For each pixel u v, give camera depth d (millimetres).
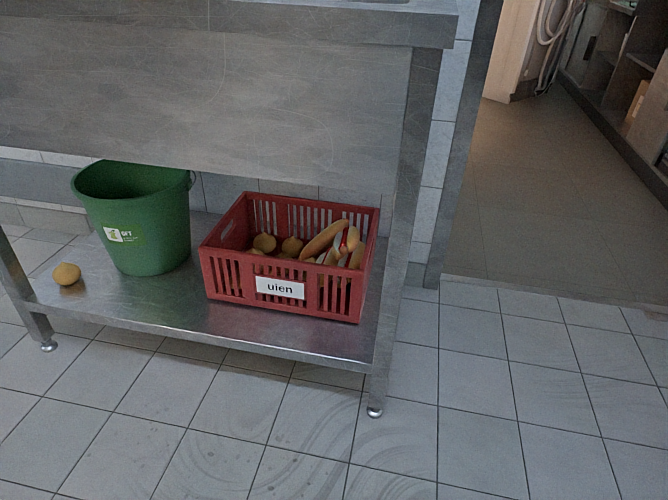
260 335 1028
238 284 1095
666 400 1155
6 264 1031
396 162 679
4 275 1046
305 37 587
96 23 648
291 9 571
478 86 1090
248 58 633
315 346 1006
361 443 1027
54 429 1030
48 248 1611
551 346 1298
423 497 932
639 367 1244
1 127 795
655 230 1861
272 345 1004
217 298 1107
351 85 625
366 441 1032
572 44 3473
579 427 1081
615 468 998
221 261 1142
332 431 1050
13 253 1045
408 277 1483
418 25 552
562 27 3087
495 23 1005
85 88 714
